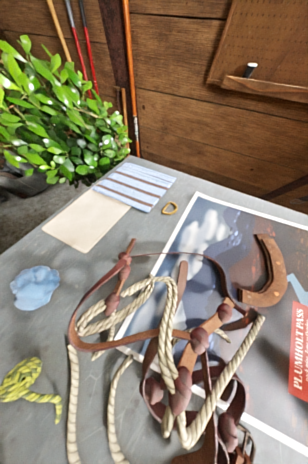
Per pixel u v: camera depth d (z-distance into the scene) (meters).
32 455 0.133
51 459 0.132
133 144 1.386
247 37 0.517
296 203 1.078
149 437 0.139
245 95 0.668
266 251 0.229
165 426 0.098
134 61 0.750
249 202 0.287
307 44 0.464
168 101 0.859
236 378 0.147
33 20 0.794
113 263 0.224
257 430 0.141
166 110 0.917
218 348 0.172
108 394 0.153
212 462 0.108
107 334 0.179
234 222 0.262
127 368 0.163
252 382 0.157
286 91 0.548
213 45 0.573
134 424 0.143
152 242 0.243
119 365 0.165
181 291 0.196
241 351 0.157
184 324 0.184
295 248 0.237
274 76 0.560
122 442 0.137
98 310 0.148
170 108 0.893
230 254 0.231
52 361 0.166
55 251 0.234
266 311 0.191
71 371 0.157
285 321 0.186
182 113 0.887
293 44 0.476
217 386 0.129
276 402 0.150
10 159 0.348
